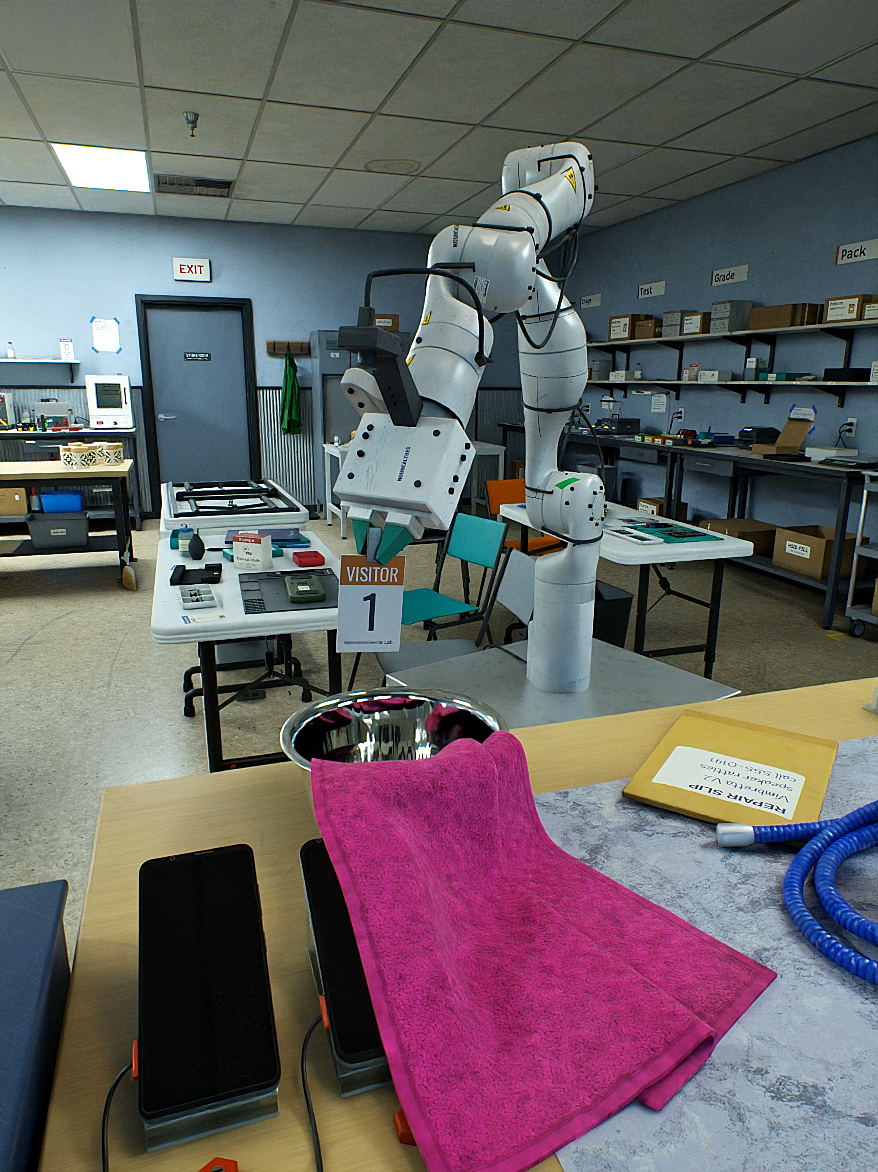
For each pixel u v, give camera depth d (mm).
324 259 7600
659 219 6648
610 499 7194
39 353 7026
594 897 612
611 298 7461
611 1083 445
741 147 4880
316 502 8148
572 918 588
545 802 757
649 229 6796
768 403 5584
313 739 754
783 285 5369
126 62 3630
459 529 3384
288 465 7961
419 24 3227
